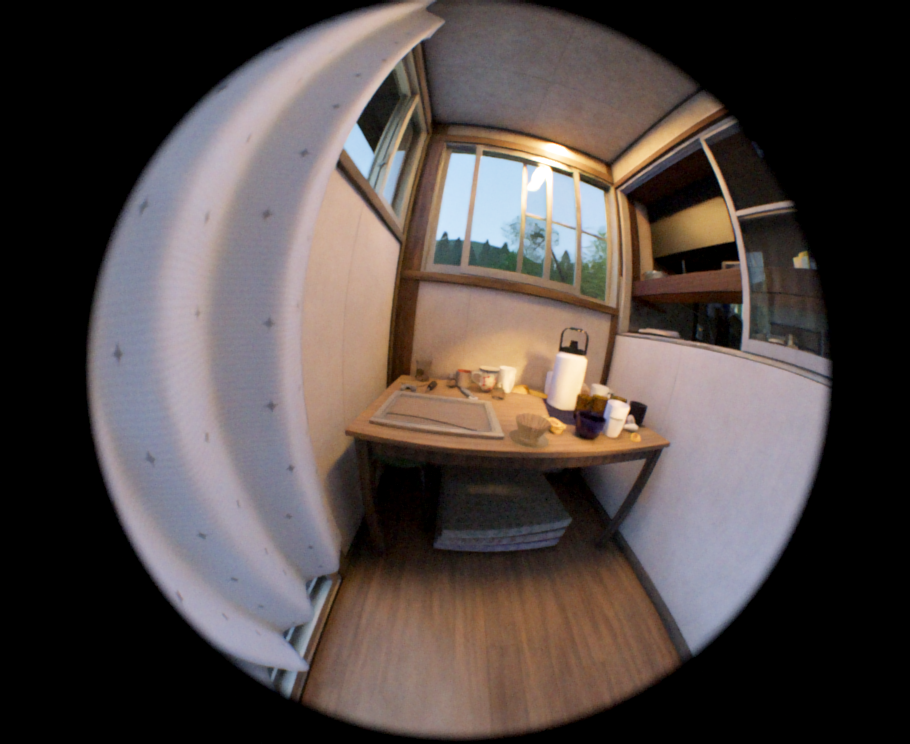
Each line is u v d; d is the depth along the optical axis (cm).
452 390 102.0
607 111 39.2
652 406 78.2
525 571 64.9
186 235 5.7
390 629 33.2
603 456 58.7
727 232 32.7
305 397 40.6
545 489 100.6
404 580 57.3
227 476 17.4
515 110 64.7
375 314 86.2
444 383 112.0
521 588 55.9
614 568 55.1
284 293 24.3
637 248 101.7
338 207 41.2
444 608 46.5
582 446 57.9
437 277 107.9
